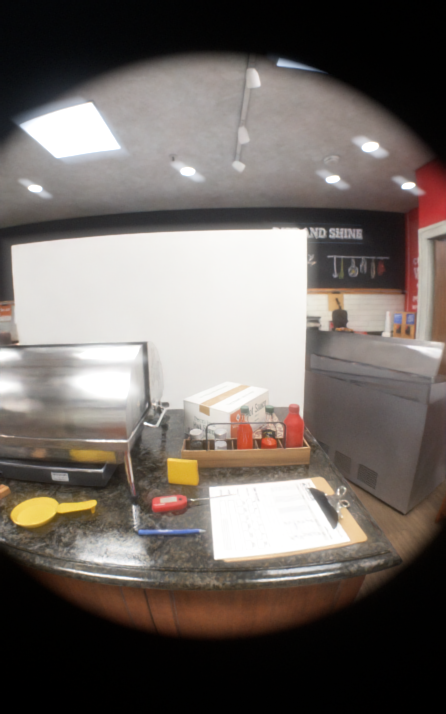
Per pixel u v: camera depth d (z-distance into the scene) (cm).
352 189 275.3
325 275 351.4
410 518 144.9
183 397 131.6
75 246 120.6
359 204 318.6
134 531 52.1
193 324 126.2
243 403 90.8
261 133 182.1
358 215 338.3
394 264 347.1
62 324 126.1
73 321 125.9
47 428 61.5
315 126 169.8
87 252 121.1
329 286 353.5
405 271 347.8
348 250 345.8
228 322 126.0
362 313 357.4
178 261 121.8
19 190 241.4
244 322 126.0
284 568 42.7
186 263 122.0
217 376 130.0
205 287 123.6
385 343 167.5
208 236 120.2
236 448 82.2
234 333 126.8
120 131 172.1
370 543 45.3
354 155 205.0
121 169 228.3
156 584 41.0
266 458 75.3
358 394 180.0
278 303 124.7
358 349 184.6
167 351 128.1
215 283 123.3
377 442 167.0
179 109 153.6
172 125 170.4
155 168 231.5
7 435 61.8
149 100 142.5
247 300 124.5
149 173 240.3
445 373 226.5
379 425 165.3
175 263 122.0
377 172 230.8
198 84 130.9
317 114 155.8
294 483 66.3
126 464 62.2
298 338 127.2
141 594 48.8
